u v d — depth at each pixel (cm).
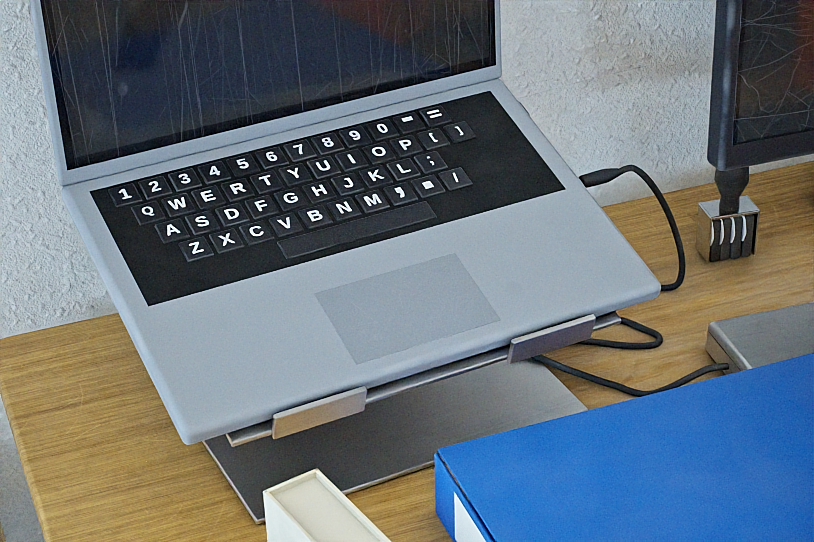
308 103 118.3
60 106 110.2
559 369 119.5
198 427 100.1
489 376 119.1
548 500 100.9
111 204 112.0
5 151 122.8
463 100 122.6
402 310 107.9
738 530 98.3
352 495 109.5
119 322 126.7
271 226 112.0
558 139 139.6
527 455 104.5
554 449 104.9
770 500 100.4
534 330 108.5
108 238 109.9
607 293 110.6
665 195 140.4
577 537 98.1
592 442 105.4
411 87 121.6
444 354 106.0
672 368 120.2
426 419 115.1
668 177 145.6
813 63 118.0
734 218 129.9
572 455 104.4
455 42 121.6
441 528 106.6
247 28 113.8
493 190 116.4
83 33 108.7
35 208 125.9
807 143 120.9
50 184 125.3
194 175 114.5
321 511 75.7
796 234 134.9
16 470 136.7
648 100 140.9
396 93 121.3
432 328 107.1
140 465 112.5
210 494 109.9
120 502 109.4
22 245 127.0
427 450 112.3
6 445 135.2
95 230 110.3
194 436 100.1
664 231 135.7
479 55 123.0
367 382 104.2
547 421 107.3
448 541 105.6
